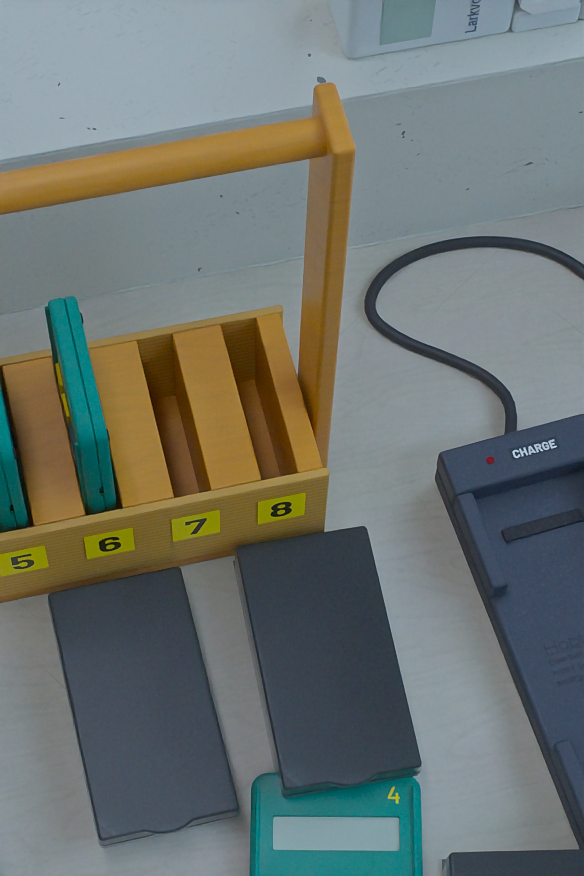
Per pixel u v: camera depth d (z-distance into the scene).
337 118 0.663
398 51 0.839
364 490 0.877
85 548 0.818
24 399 0.823
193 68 0.832
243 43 0.839
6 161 0.811
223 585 0.854
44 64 0.831
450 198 0.916
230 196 0.871
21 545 0.801
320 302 0.746
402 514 0.872
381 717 0.802
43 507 0.800
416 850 0.787
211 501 0.807
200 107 0.823
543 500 0.860
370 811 0.796
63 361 0.768
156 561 0.846
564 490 0.863
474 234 0.941
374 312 0.913
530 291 0.927
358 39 0.823
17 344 0.906
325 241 0.707
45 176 0.653
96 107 0.822
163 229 0.882
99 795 0.784
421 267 0.931
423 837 0.805
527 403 0.899
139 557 0.839
